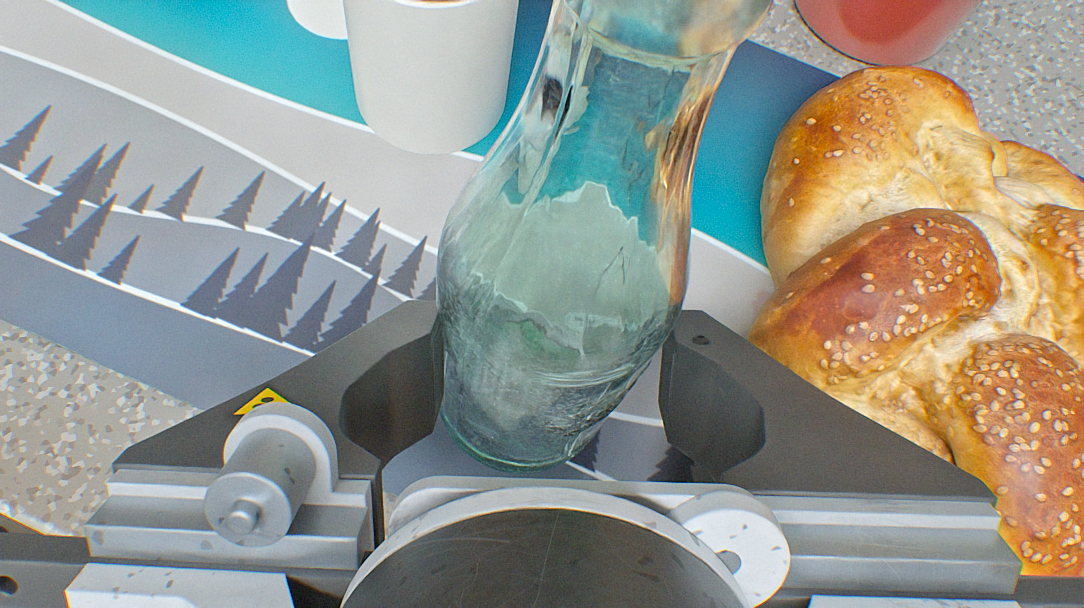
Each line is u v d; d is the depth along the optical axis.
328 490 0.122
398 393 0.175
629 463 0.275
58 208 0.287
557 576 0.082
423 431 0.186
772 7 0.367
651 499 0.103
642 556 0.088
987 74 0.366
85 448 0.261
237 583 0.113
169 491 0.123
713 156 0.326
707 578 0.092
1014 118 0.358
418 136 0.300
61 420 0.263
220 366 0.272
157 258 0.284
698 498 0.102
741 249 0.311
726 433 0.166
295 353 0.276
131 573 0.114
